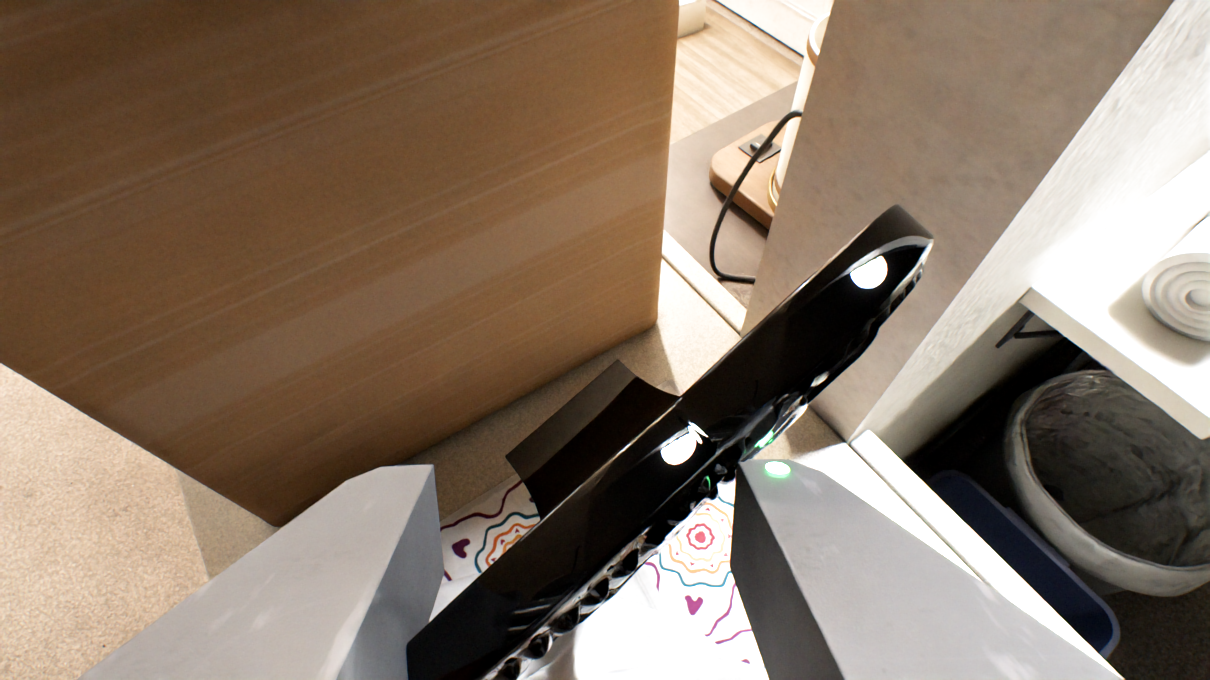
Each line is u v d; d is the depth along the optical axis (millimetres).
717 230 597
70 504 1390
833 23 262
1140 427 1046
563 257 354
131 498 1392
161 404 276
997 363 739
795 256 366
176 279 235
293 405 323
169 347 256
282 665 72
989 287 316
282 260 255
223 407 297
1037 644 74
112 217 206
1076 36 189
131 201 206
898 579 86
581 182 317
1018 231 259
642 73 285
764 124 782
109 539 1342
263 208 233
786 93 815
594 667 320
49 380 236
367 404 357
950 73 230
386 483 112
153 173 203
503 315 364
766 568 100
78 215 200
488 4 222
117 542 1338
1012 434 976
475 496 410
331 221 254
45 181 188
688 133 1985
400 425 391
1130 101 215
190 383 276
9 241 194
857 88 268
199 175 212
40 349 225
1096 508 1183
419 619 106
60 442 1478
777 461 118
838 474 407
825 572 87
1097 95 192
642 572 370
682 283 499
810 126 303
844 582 85
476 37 229
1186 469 999
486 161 274
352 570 89
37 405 1538
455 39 225
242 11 183
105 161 193
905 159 266
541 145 284
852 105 275
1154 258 417
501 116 261
